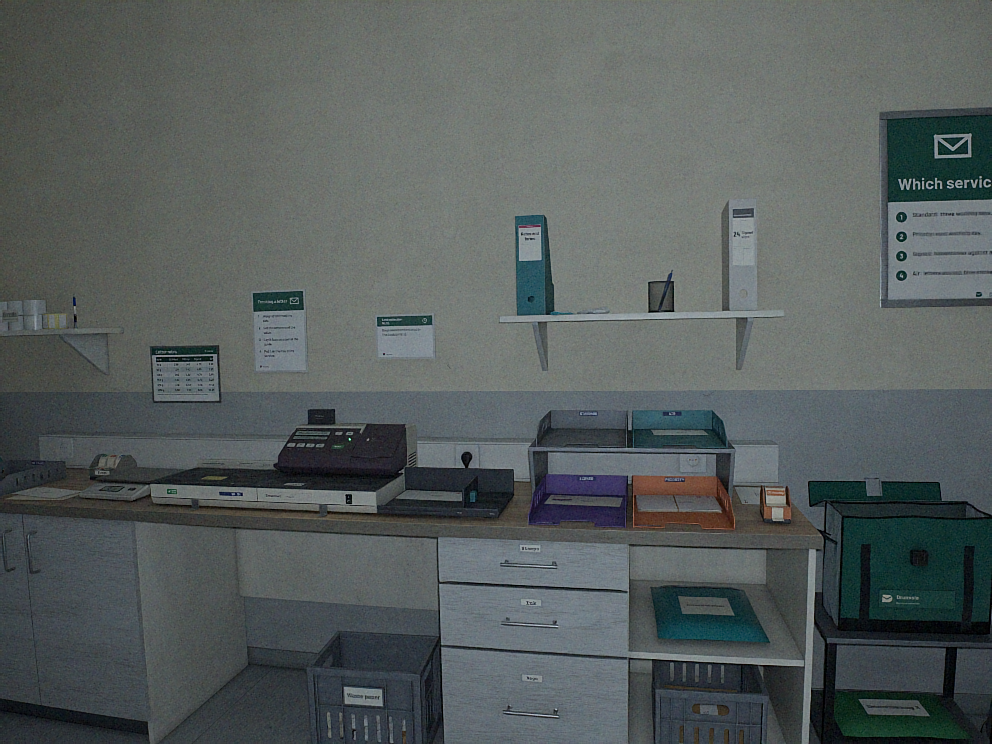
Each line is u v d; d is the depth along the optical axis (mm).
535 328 2203
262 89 2571
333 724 2104
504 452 2366
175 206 2676
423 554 2516
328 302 2575
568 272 2393
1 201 2844
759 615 2046
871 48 2150
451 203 2457
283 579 2637
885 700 2021
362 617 2636
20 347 2872
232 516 1986
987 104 2092
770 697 2185
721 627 1883
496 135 2409
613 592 1815
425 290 2498
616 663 1823
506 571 1865
